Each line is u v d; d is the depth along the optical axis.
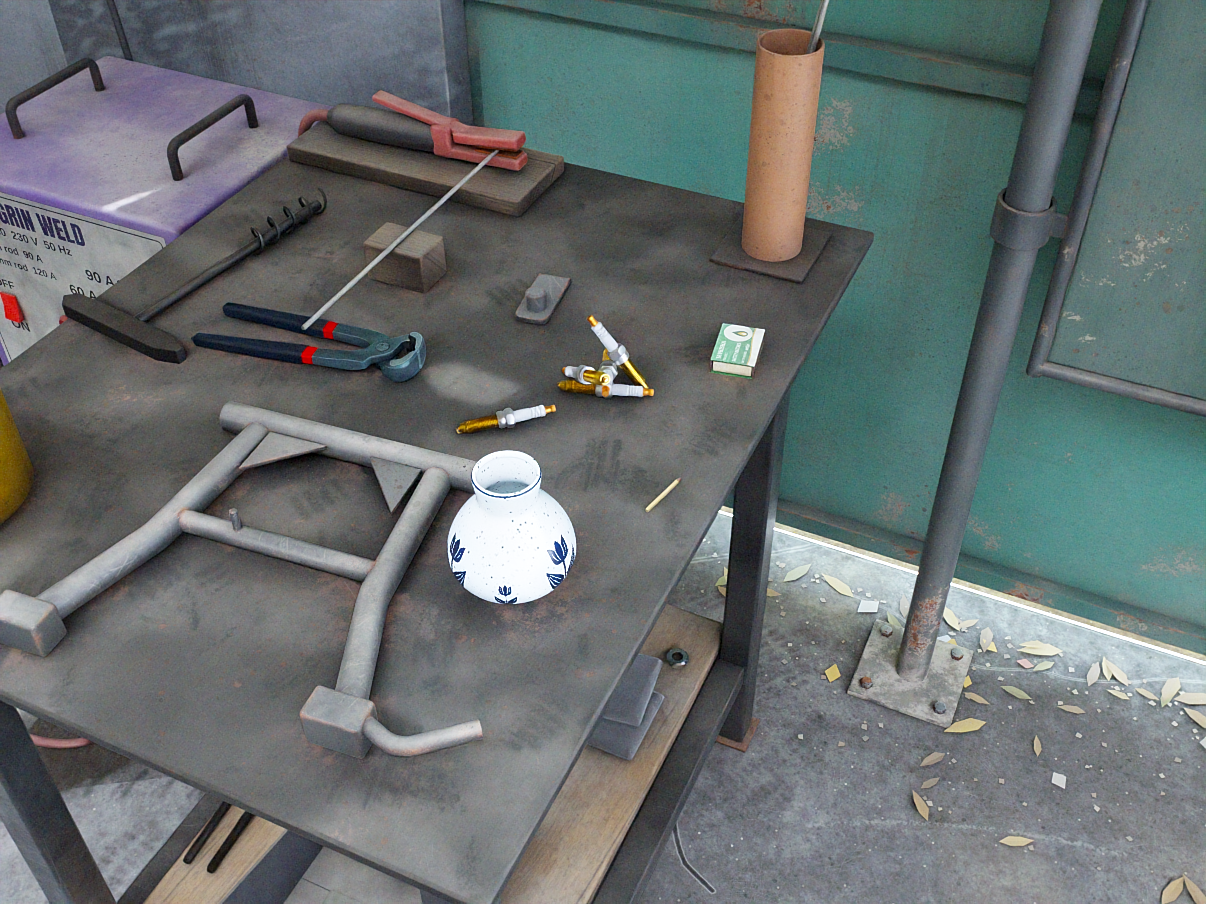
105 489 0.931
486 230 1.200
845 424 1.699
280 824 0.729
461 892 0.689
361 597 0.822
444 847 0.709
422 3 1.511
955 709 1.677
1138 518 1.590
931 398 1.613
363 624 0.803
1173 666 1.739
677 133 1.534
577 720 0.774
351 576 0.849
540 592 0.815
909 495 1.727
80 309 1.080
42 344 1.066
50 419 0.991
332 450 0.941
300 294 1.121
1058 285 1.273
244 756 0.755
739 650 1.523
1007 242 1.247
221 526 0.874
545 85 1.573
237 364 1.044
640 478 0.939
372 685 0.795
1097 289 1.266
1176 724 1.664
